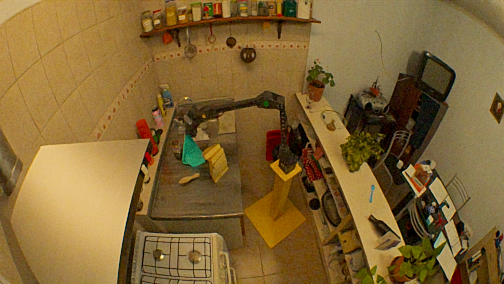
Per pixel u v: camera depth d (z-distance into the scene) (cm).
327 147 133.9
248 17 121.3
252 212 188.6
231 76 171.3
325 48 160.1
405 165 200.9
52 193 20.7
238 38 147.5
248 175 225.2
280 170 128.3
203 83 171.8
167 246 86.6
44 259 11.3
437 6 100.5
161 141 137.8
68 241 18.7
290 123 219.5
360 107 176.7
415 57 164.1
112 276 21.8
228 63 162.1
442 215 86.8
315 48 159.8
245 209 191.2
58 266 13.5
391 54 163.7
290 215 184.4
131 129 109.0
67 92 47.4
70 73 47.9
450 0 66.8
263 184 215.5
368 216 91.0
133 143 45.4
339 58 167.9
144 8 113.3
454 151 125.9
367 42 155.1
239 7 122.1
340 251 139.4
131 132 108.8
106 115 79.9
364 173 114.4
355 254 100.1
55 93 39.6
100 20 62.9
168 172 121.3
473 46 60.7
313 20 125.7
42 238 13.4
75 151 30.6
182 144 141.1
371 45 157.3
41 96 31.3
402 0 114.9
